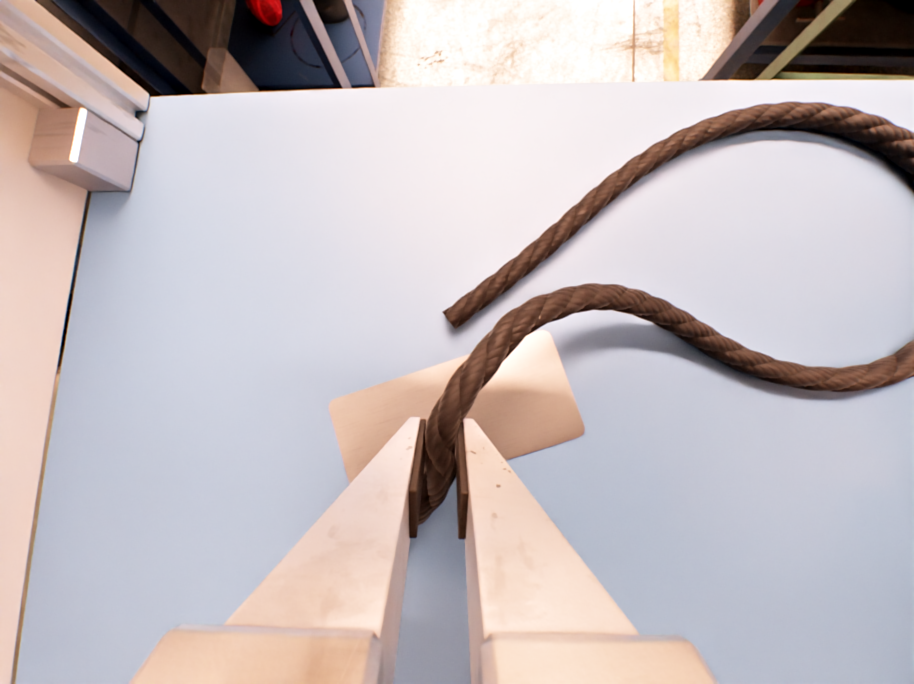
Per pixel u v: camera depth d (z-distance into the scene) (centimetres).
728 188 14.4
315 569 5.2
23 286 14.9
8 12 12.2
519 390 14.1
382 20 86.3
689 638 12.6
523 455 13.9
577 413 13.8
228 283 16.0
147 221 16.8
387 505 6.7
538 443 13.8
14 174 14.4
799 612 12.4
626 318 14.1
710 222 14.3
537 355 14.2
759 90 14.7
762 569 12.6
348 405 14.7
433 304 15.0
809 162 14.2
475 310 13.9
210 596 14.4
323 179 16.1
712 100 14.9
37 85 13.6
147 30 73.7
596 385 13.9
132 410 15.7
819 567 12.5
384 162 15.9
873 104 14.2
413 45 108.7
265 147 16.6
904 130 12.9
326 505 14.4
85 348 16.3
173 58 80.4
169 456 15.3
